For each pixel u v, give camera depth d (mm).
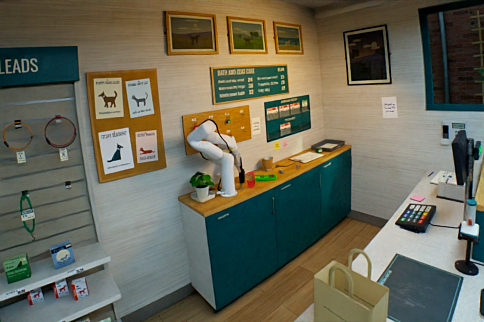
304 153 2688
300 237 2218
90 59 1549
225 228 1705
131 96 1688
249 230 1838
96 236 1496
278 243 2034
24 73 1238
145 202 1736
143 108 1737
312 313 900
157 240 1772
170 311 1733
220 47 2164
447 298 845
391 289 947
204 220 1628
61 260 1237
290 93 2688
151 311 1697
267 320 1599
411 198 1659
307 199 2275
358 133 2718
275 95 2525
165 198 1830
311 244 2427
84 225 1457
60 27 1437
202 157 2034
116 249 1588
